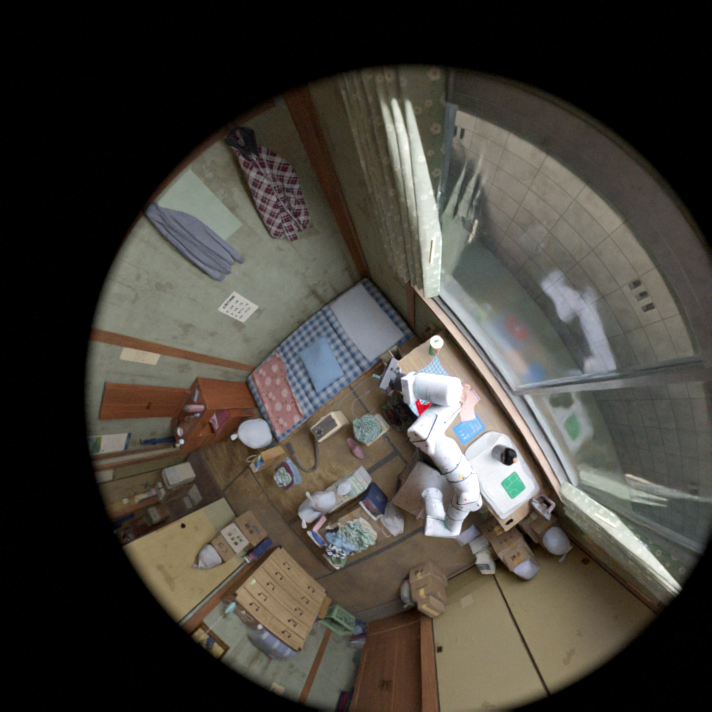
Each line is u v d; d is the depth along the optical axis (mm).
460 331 983
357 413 1867
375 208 547
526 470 1083
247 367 1710
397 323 1808
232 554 1220
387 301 1890
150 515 1346
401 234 599
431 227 470
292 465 1823
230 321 1128
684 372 162
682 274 101
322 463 1844
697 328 113
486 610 1131
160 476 1330
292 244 1007
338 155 507
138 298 392
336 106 235
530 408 929
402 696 564
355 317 1805
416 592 1408
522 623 817
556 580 993
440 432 596
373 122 183
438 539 1808
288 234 836
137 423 776
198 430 1234
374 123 186
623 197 110
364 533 1412
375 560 1792
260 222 706
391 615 1739
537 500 1056
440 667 726
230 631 626
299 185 622
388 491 1834
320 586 1748
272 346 1797
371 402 1872
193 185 267
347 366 1790
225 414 1445
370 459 1848
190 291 677
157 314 560
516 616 907
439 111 140
